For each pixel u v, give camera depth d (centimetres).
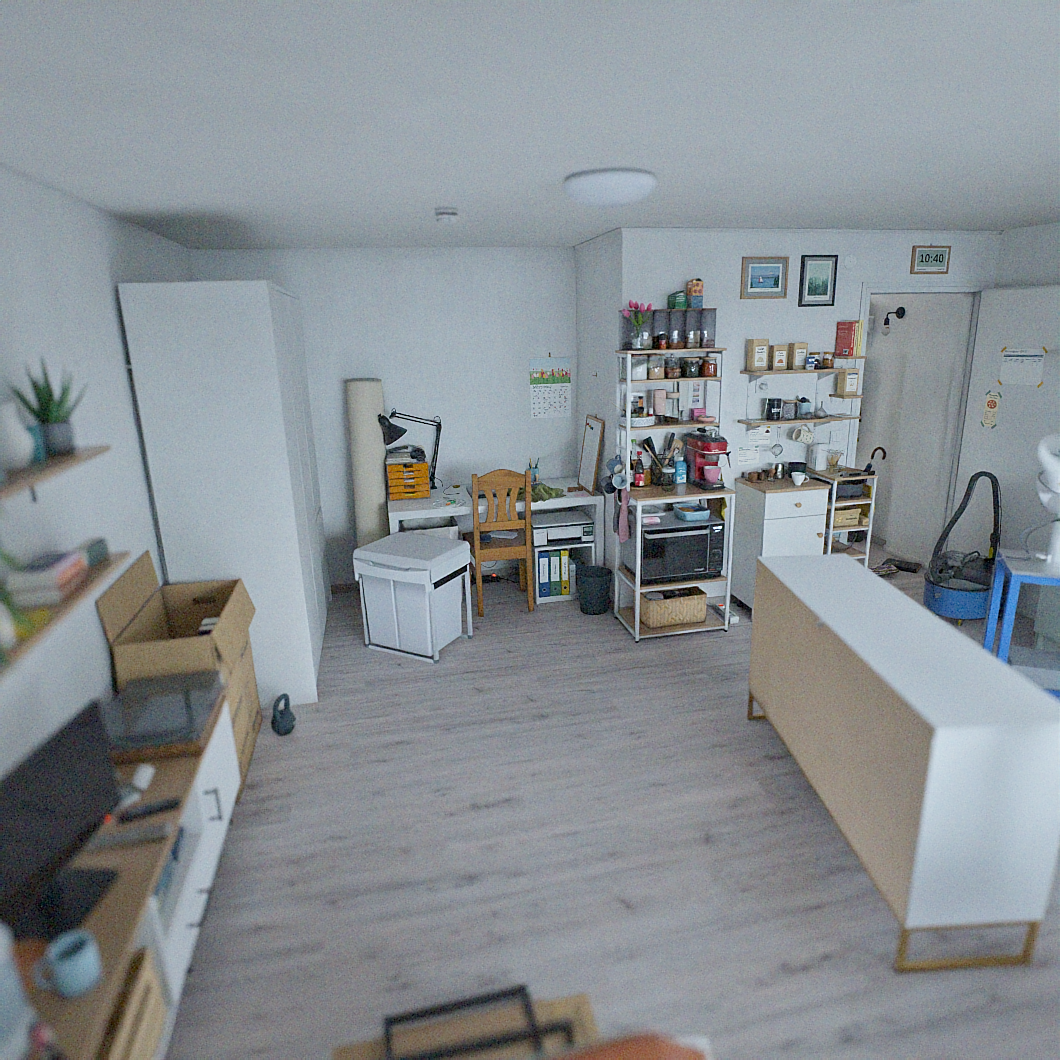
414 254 465.5
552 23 124.9
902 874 196.8
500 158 225.5
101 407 274.5
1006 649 320.5
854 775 224.8
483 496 467.9
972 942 210.4
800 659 266.8
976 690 196.4
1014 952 206.3
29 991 144.6
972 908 195.0
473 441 506.5
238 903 233.5
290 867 249.0
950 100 174.1
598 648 412.5
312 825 270.3
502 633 436.3
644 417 404.4
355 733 331.9
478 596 458.3
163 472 316.6
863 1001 193.3
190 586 320.5
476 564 453.5
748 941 213.9
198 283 299.9
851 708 225.7
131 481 301.0
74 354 253.2
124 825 194.7
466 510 449.2
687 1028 187.6
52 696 216.0
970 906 194.8
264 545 334.7
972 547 473.1
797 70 151.4
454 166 234.9
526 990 195.3
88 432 260.2
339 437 485.7
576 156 225.6
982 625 427.4
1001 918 196.3
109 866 179.5
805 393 445.7
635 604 412.9
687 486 420.5
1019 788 184.5
